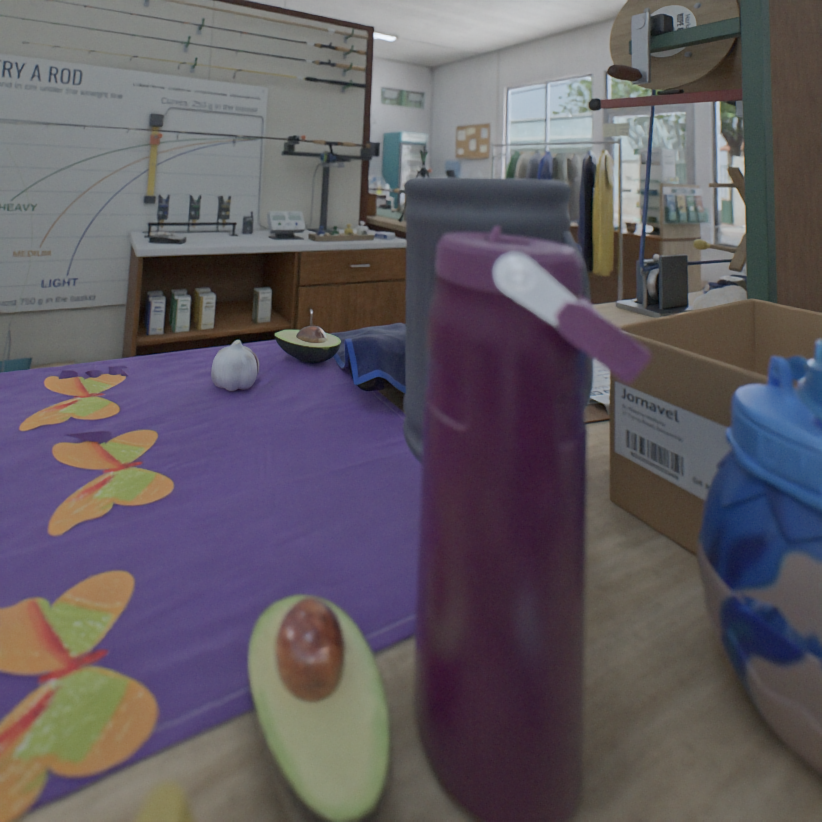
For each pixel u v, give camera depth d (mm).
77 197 2075
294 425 505
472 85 8756
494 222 322
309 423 510
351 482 417
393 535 359
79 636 271
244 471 425
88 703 238
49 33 2075
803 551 227
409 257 373
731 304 535
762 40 797
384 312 2219
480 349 218
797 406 266
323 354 647
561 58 7085
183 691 246
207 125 2343
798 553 228
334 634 231
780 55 825
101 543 338
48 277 2012
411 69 9613
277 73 2538
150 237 1903
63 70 2077
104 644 268
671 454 373
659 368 386
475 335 221
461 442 220
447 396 230
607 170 3411
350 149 2712
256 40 2495
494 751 200
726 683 265
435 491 230
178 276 2237
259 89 2472
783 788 220
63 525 351
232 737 229
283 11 2568
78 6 2131
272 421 510
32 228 1996
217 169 2353
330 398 568
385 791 188
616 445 410
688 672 270
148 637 273
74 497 380
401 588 314
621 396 409
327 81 2598
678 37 914
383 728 208
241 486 405
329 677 220
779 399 274
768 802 214
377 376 531
